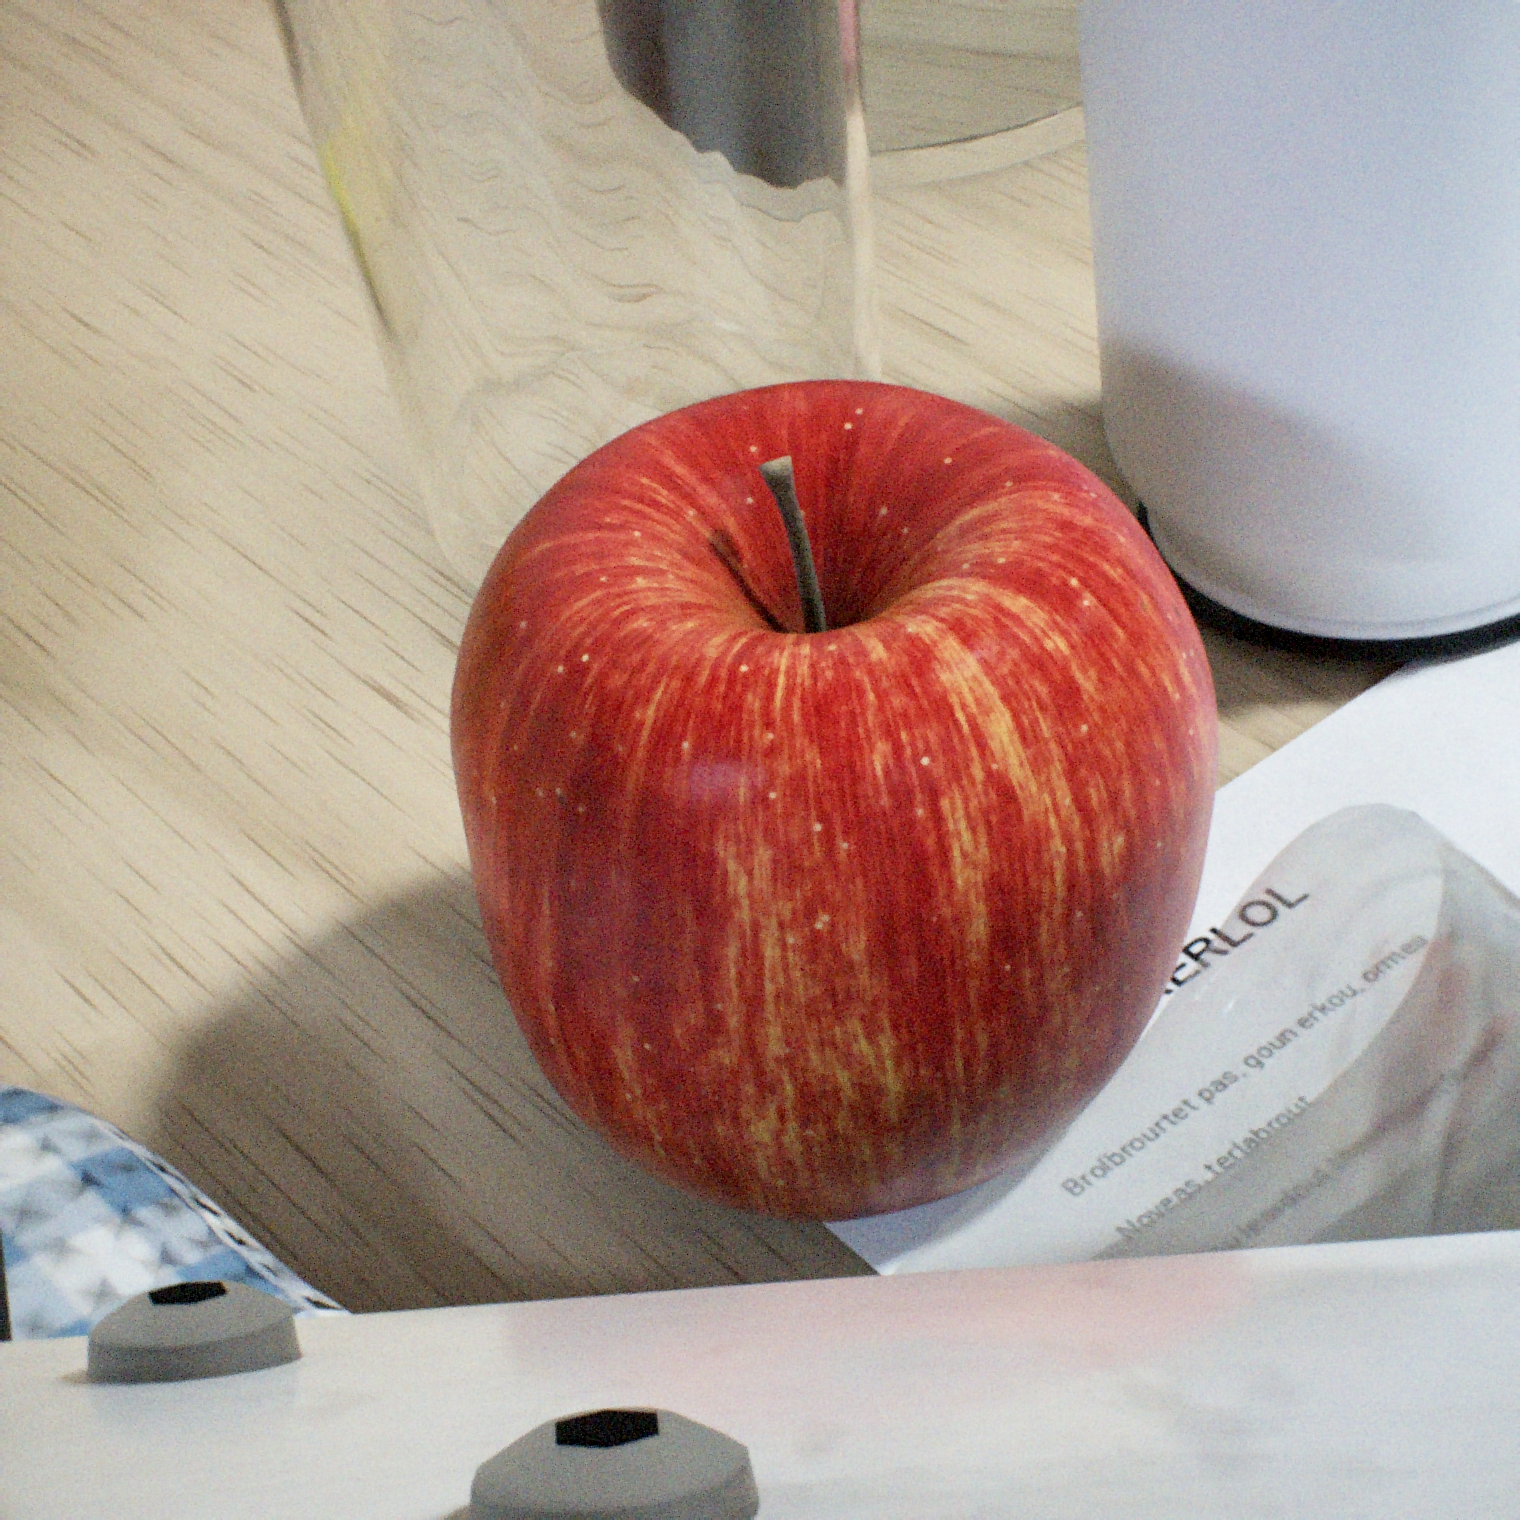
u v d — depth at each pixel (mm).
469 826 311
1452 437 354
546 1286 326
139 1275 312
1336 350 349
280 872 379
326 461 441
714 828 287
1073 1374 51
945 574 298
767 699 286
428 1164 341
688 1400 51
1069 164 474
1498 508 361
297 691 404
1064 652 292
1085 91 361
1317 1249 68
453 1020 357
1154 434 373
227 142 511
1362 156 333
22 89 534
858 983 293
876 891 288
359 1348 61
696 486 312
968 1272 68
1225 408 361
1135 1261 68
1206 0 330
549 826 297
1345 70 328
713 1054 300
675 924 292
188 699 406
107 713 406
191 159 509
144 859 384
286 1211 339
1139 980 310
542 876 300
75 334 474
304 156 505
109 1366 59
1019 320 445
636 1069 306
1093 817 293
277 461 443
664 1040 301
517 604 303
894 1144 306
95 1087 356
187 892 378
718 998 296
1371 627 377
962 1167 313
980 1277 67
